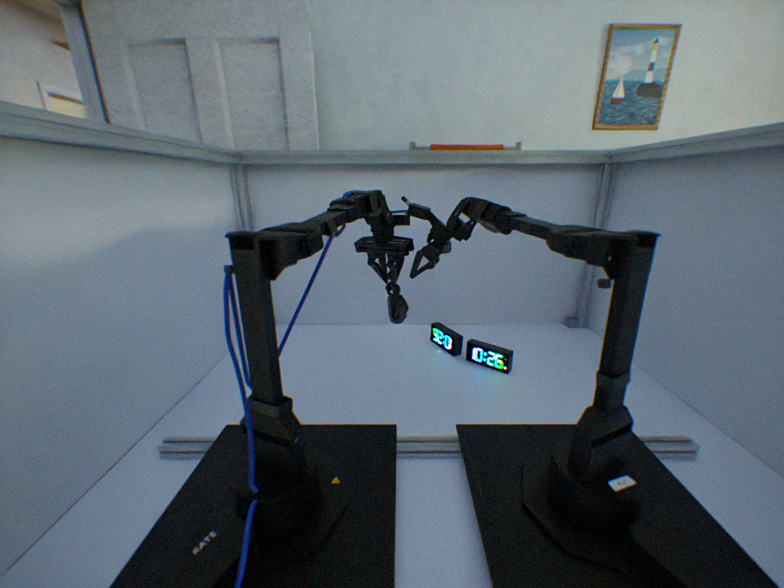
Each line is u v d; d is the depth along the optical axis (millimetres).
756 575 447
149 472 652
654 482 587
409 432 756
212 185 1021
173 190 845
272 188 1180
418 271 786
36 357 526
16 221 499
